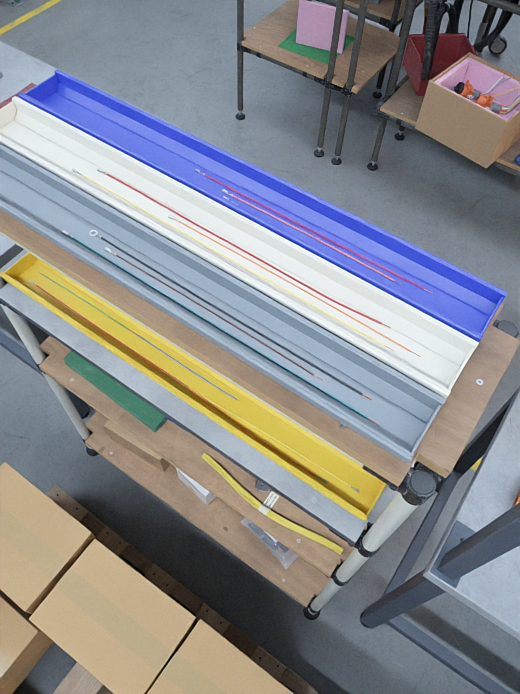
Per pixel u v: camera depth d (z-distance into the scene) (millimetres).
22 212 801
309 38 2391
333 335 666
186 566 1665
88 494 1770
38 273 1111
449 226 2426
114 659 1140
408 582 1178
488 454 972
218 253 768
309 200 792
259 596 1627
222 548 1695
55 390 1463
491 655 1559
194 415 963
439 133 2080
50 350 1348
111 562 1240
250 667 1140
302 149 2664
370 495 894
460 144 2046
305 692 1412
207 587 1636
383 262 770
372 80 2977
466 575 865
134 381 994
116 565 1237
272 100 2859
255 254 771
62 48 3063
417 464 652
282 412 669
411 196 2517
